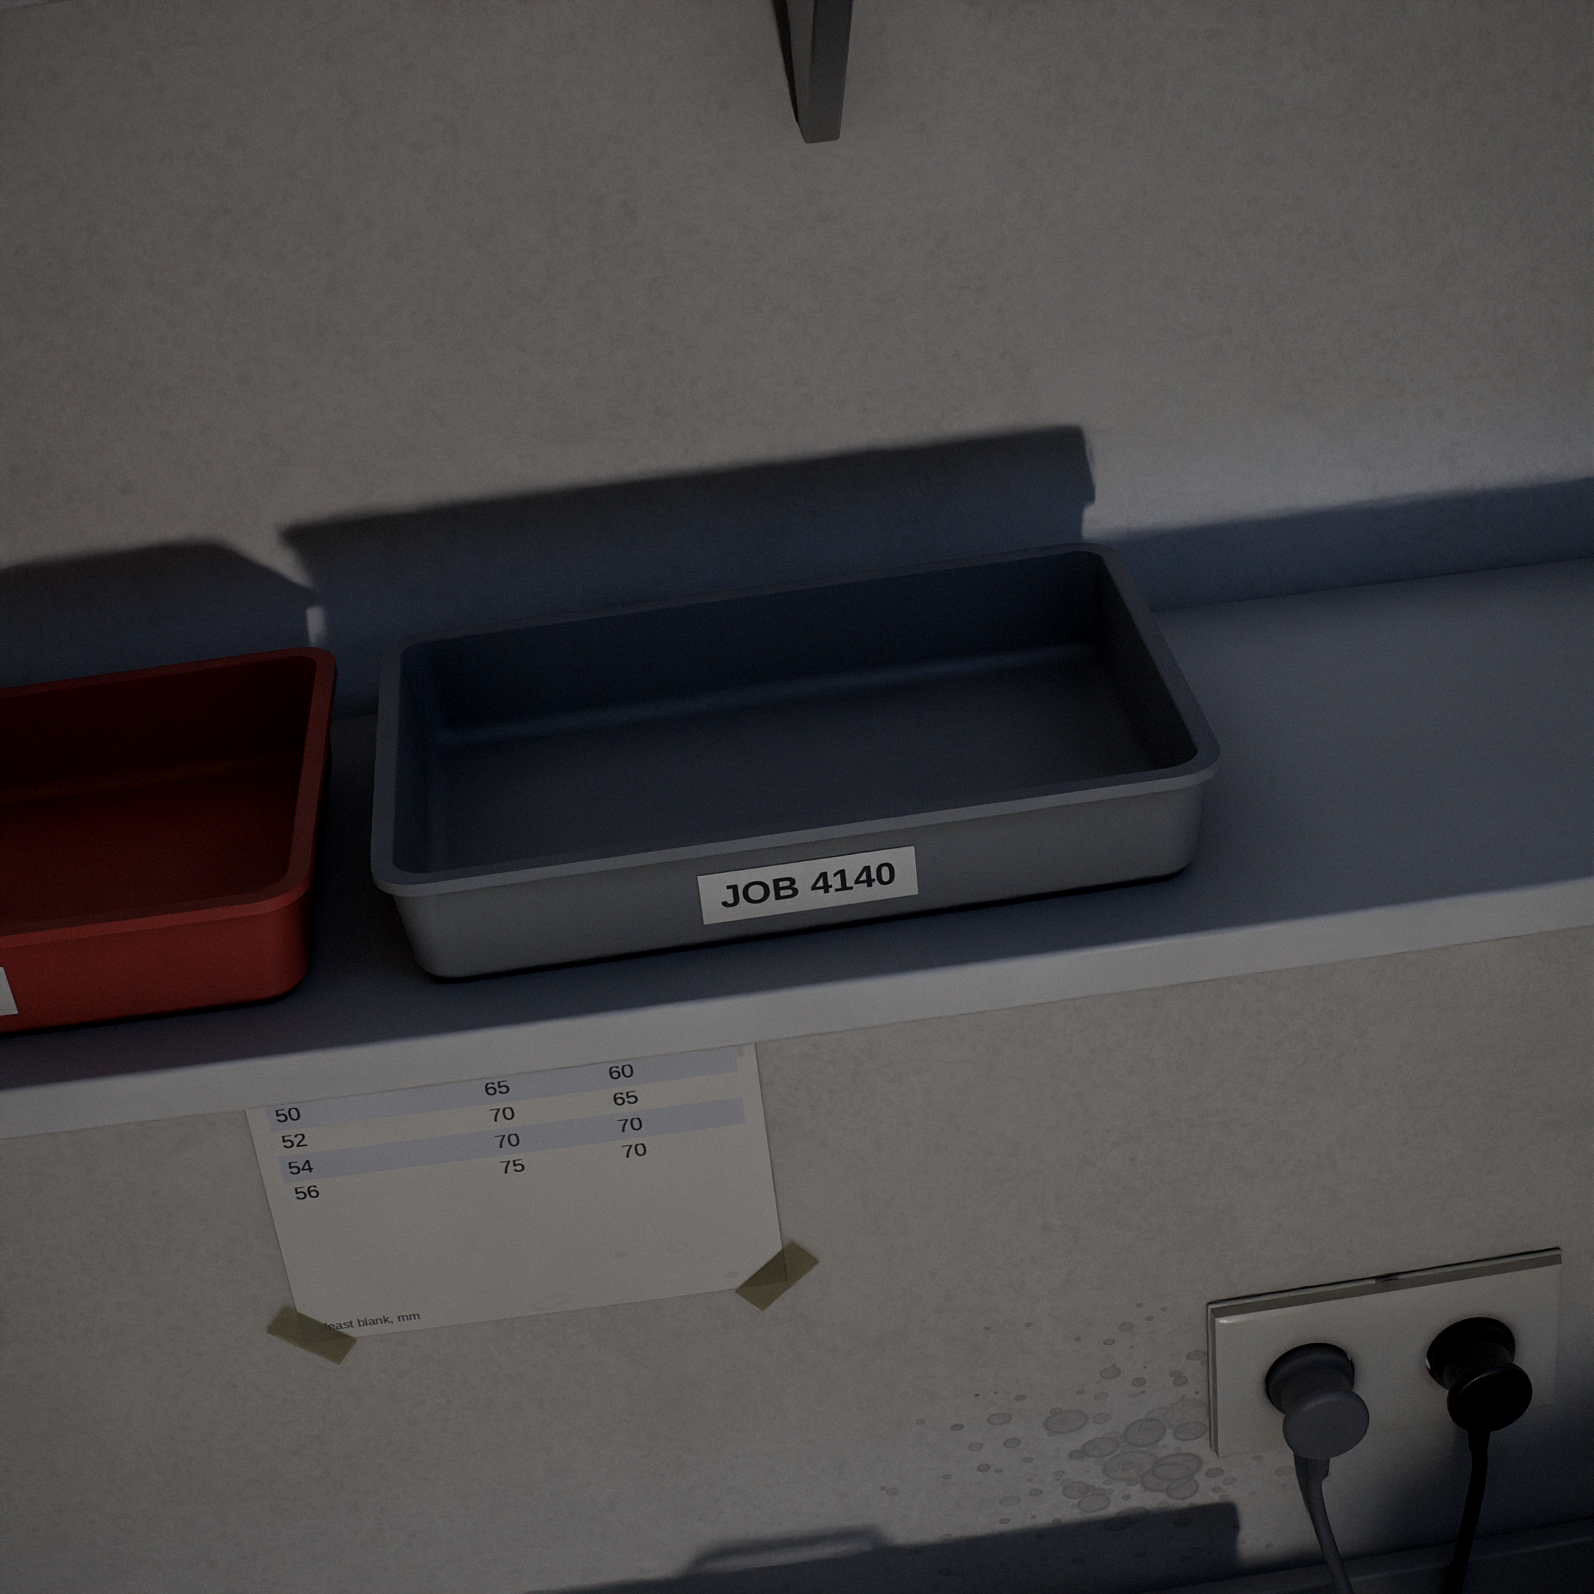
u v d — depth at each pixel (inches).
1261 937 32.71
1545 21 36.46
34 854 36.90
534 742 38.19
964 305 37.77
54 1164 43.20
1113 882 33.50
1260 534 39.78
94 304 36.68
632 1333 45.73
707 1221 44.68
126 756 38.26
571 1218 44.43
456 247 36.77
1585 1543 49.17
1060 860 33.17
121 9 34.82
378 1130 43.31
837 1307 45.83
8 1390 45.28
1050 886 33.38
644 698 38.47
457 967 33.06
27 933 32.11
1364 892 33.01
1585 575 39.74
